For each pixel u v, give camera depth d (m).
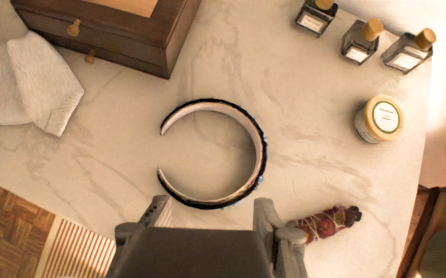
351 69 0.532
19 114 0.454
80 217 0.439
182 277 0.060
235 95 0.501
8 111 0.458
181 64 0.506
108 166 0.460
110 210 0.445
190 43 0.516
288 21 0.543
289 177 0.478
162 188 0.459
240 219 0.458
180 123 0.484
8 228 1.209
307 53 0.531
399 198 0.485
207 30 0.524
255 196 0.468
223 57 0.515
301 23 0.518
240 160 0.478
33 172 0.447
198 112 0.490
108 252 1.227
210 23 0.528
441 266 0.738
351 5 0.566
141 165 0.464
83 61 0.494
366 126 0.469
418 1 0.480
